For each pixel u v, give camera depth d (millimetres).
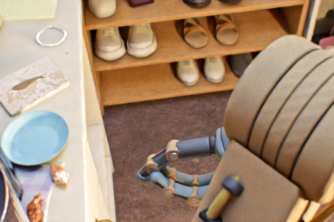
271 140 252
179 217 1707
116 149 1901
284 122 246
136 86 2007
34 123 884
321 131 236
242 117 261
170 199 1754
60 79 947
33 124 883
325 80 245
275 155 255
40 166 831
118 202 1753
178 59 1826
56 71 962
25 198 793
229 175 279
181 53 1834
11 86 940
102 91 1996
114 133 1951
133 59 1823
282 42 263
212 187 289
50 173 821
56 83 941
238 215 280
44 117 884
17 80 950
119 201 1756
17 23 1073
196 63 2079
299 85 247
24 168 830
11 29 1061
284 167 254
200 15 1679
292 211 259
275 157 256
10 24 1072
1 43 1034
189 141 487
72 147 855
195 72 1992
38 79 950
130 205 1744
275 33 1886
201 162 1849
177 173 522
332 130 233
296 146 243
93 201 914
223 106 2020
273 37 1872
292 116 243
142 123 1979
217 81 1983
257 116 258
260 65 256
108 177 1689
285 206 260
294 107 243
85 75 1419
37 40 1028
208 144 479
